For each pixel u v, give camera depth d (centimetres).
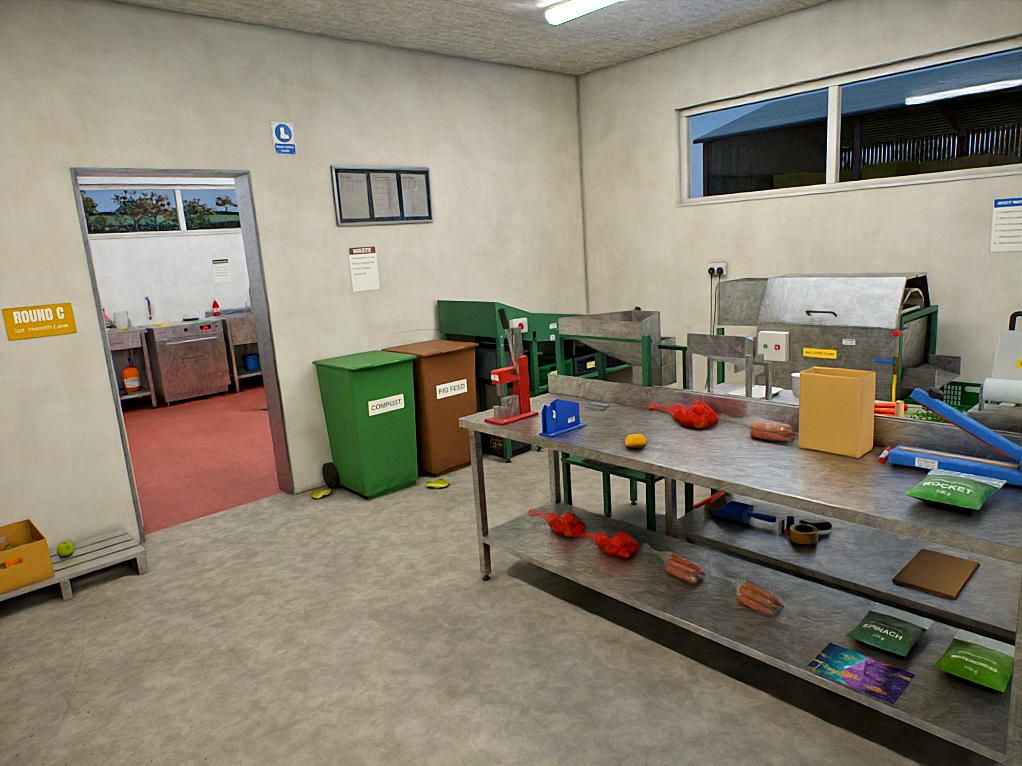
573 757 211.7
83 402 372.1
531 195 579.8
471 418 310.0
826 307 413.1
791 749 208.9
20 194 343.9
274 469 518.5
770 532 304.2
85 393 372.3
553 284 609.0
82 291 366.4
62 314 360.9
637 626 279.6
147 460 565.6
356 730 230.2
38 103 345.0
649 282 586.3
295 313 448.7
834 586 299.7
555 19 415.1
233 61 406.1
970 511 179.6
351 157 464.0
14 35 335.7
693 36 502.2
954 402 432.7
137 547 361.0
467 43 480.9
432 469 473.6
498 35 467.2
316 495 455.0
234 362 817.9
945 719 185.2
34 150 345.9
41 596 340.7
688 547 295.3
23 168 343.6
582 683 246.3
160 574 356.0
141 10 371.2
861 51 434.1
